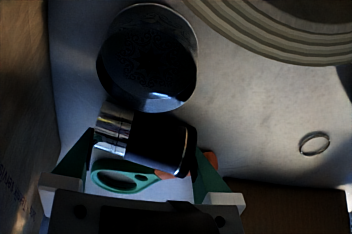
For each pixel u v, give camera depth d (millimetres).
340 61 74
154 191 304
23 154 137
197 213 106
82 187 136
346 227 242
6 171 112
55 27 133
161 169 177
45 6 115
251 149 211
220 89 162
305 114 169
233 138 201
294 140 195
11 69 98
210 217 107
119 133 164
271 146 205
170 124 177
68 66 158
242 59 141
